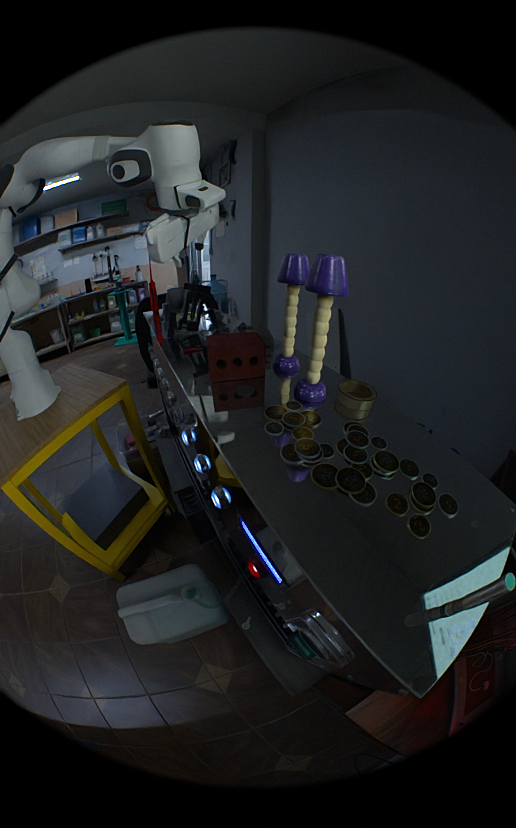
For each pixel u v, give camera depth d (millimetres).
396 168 561
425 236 667
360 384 284
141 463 1165
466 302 642
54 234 2061
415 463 189
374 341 1163
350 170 762
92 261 2738
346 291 198
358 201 849
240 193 1461
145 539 916
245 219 1558
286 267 253
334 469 188
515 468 462
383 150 536
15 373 395
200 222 381
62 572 668
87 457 1301
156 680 383
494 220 343
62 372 686
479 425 733
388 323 1044
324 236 1159
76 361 2658
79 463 1250
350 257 1078
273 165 1162
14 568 557
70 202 1847
